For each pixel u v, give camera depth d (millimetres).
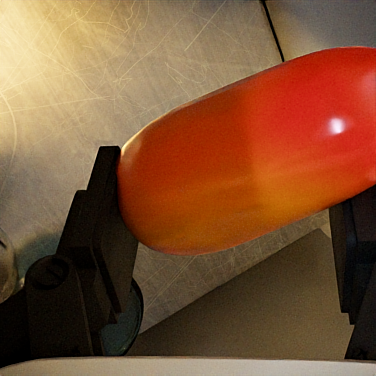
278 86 131
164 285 335
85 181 291
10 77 258
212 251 156
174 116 149
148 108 285
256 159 131
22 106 265
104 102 277
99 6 257
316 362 106
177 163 142
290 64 134
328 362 106
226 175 135
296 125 127
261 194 134
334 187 130
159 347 388
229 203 138
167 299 340
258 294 390
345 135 123
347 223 136
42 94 266
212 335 378
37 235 295
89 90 272
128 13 263
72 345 123
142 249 319
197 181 139
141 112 285
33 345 125
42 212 291
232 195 136
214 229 145
